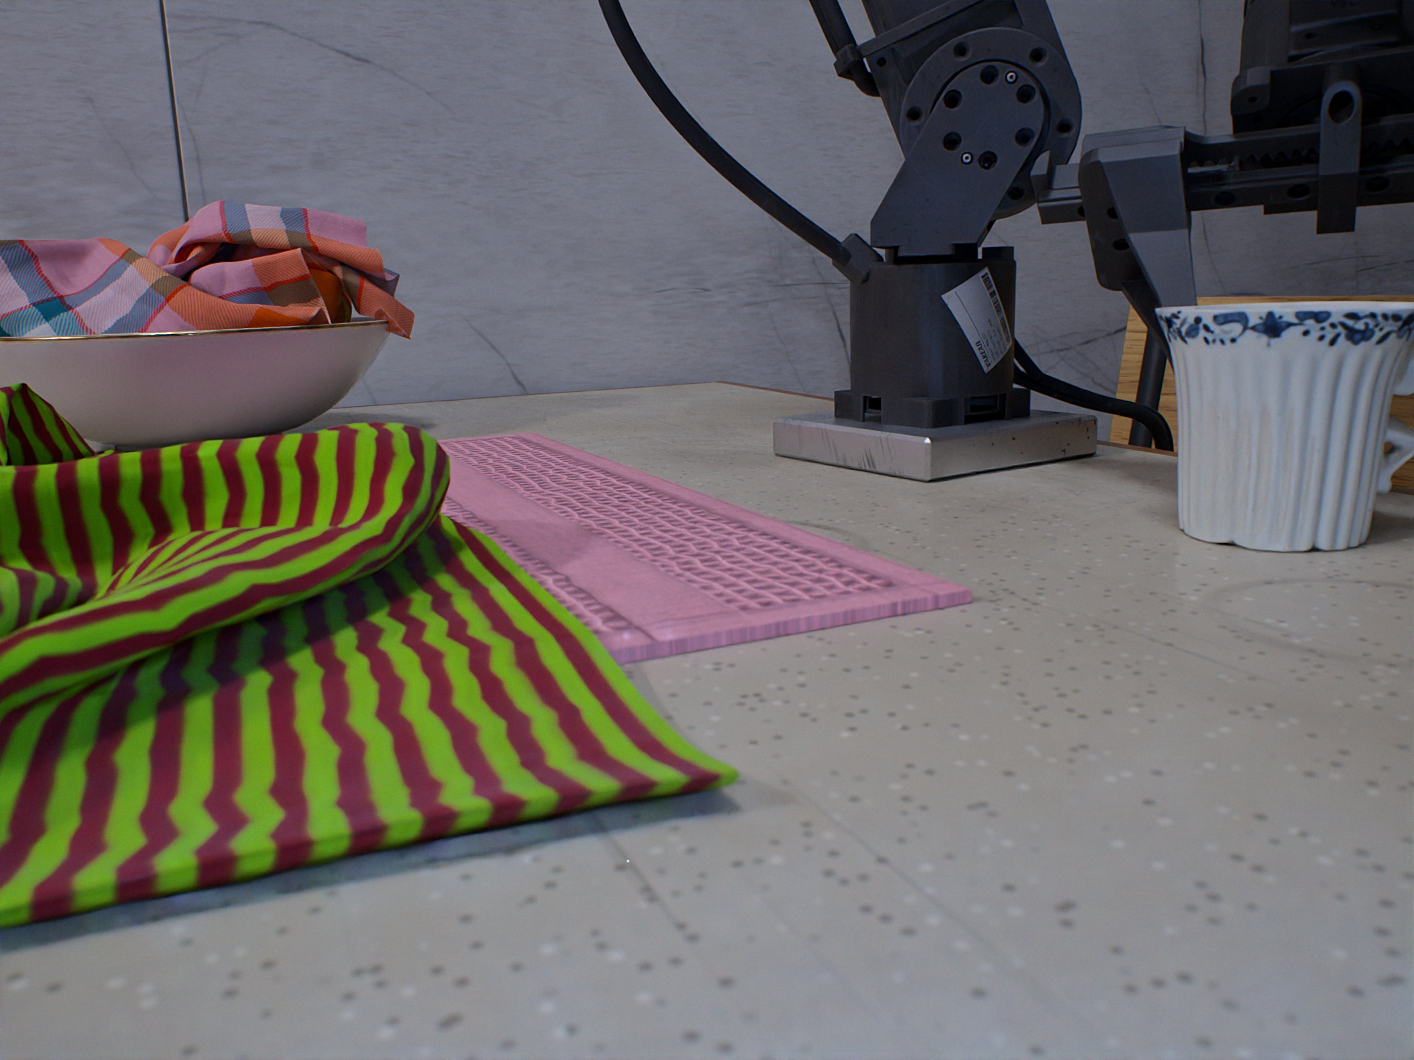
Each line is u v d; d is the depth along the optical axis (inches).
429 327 29.14
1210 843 5.51
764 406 25.12
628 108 30.16
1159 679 7.72
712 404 25.87
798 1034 4.21
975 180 15.14
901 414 16.36
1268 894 5.05
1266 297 26.42
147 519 9.94
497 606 9.22
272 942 4.92
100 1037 4.32
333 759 6.60
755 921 4.96
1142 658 8.15
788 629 8.92
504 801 5.59
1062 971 4.54
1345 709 7.10
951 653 8.39
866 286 16.44
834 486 15.24
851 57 15.21
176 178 26.33
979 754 6.61
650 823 5.90
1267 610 9.18
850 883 5.25
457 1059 4.14
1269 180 13.47
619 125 30.15
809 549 11.20
